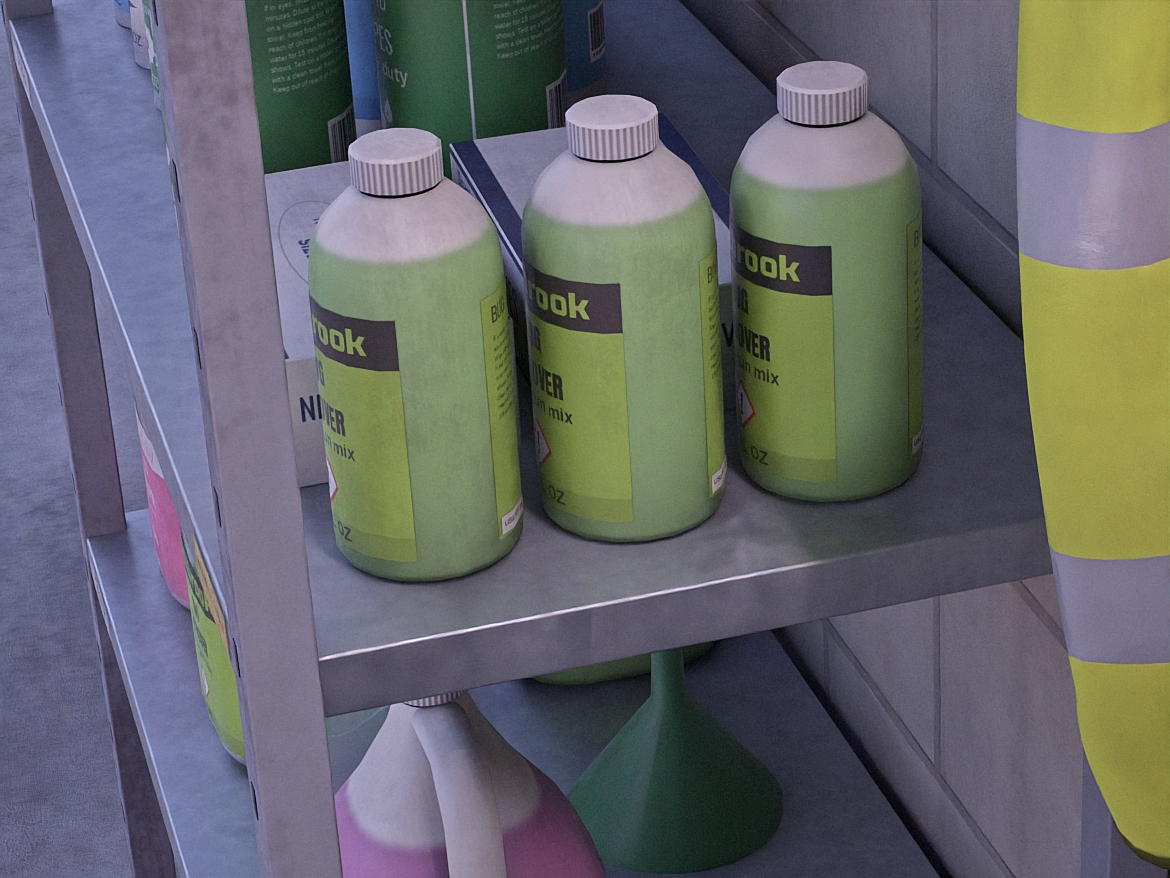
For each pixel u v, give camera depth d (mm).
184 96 1210
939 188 1706
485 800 1579
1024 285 1119
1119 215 1075
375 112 1866
